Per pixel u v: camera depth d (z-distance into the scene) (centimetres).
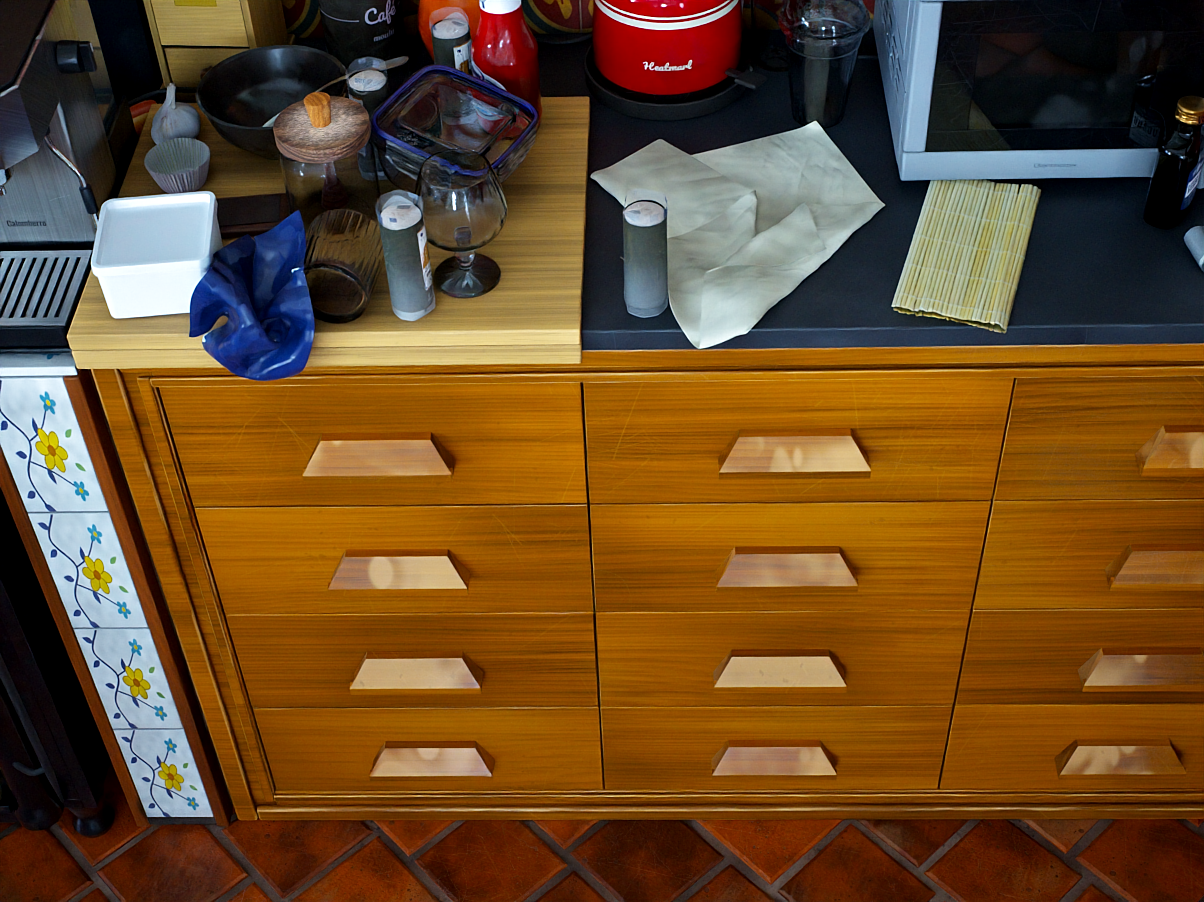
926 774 230.4
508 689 218.9
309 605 207.9
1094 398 181.2
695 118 200.0
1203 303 173.7
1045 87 180.1
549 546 199.4
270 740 227.8
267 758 230.8
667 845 234.7
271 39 206.2
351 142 175.3
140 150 195.5
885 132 196.7
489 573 203.0
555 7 212.0
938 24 173.8
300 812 237.5
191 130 193.7
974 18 173.3
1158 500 192.1
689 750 227.6
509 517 196.1
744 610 207.3
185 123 192.9
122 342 173.1
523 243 181.0
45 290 184.9
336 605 207.8
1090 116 182.5
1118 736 223.5
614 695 219.4
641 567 201.8
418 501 194.5
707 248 182.1
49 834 239.2
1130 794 231.8
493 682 217.9
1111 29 173.9
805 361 176.6
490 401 183.2
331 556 201.4
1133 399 181.2
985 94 180.9
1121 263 178.6
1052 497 192.0
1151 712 219.7
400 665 213.1
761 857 232.9
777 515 195.0
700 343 172.0
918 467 189.1
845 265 179.9
